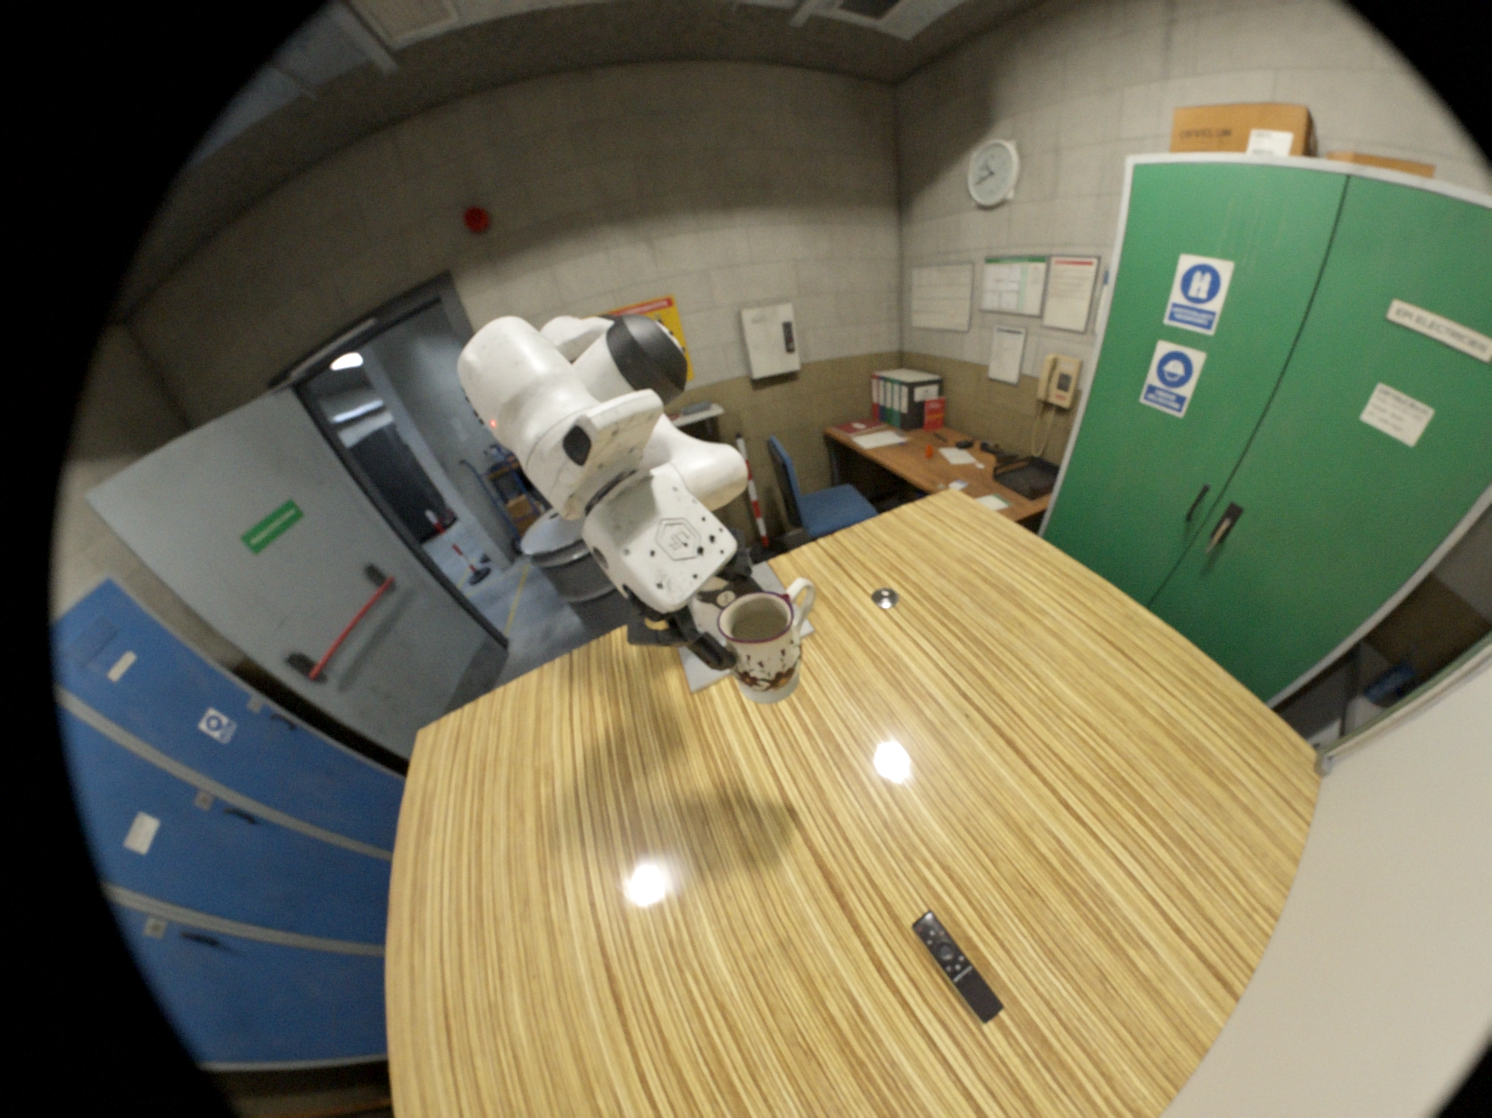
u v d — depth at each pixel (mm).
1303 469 416
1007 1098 197
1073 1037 232
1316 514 417
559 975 307
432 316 1866
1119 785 456
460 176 527
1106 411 817
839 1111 209
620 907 392
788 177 1144
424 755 554
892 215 1455
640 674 710
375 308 628
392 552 1157
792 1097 223
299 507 649
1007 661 659
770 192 1170
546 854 438
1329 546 407
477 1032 213
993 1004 275
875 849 451
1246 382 458
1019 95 613
